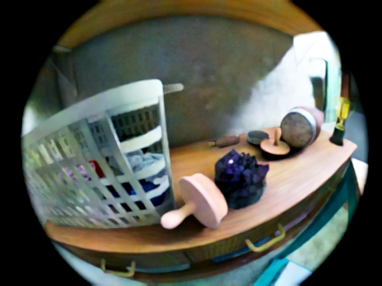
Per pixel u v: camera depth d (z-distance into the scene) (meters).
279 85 0.422
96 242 0.130
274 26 0.287
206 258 0.213
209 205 0.127
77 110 0.070
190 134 0.439
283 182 0.214
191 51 0.322
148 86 0.088
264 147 0.307
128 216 0.149
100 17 0.147
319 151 0.271
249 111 0.447
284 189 0.197
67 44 0.169
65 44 0.163
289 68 0.395
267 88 0.419
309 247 0.457
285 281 0.244
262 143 0.328
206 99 0.398
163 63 0.324
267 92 0.427
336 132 0.265
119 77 0.310
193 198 0.153
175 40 0.297
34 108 0.152
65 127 0.072
